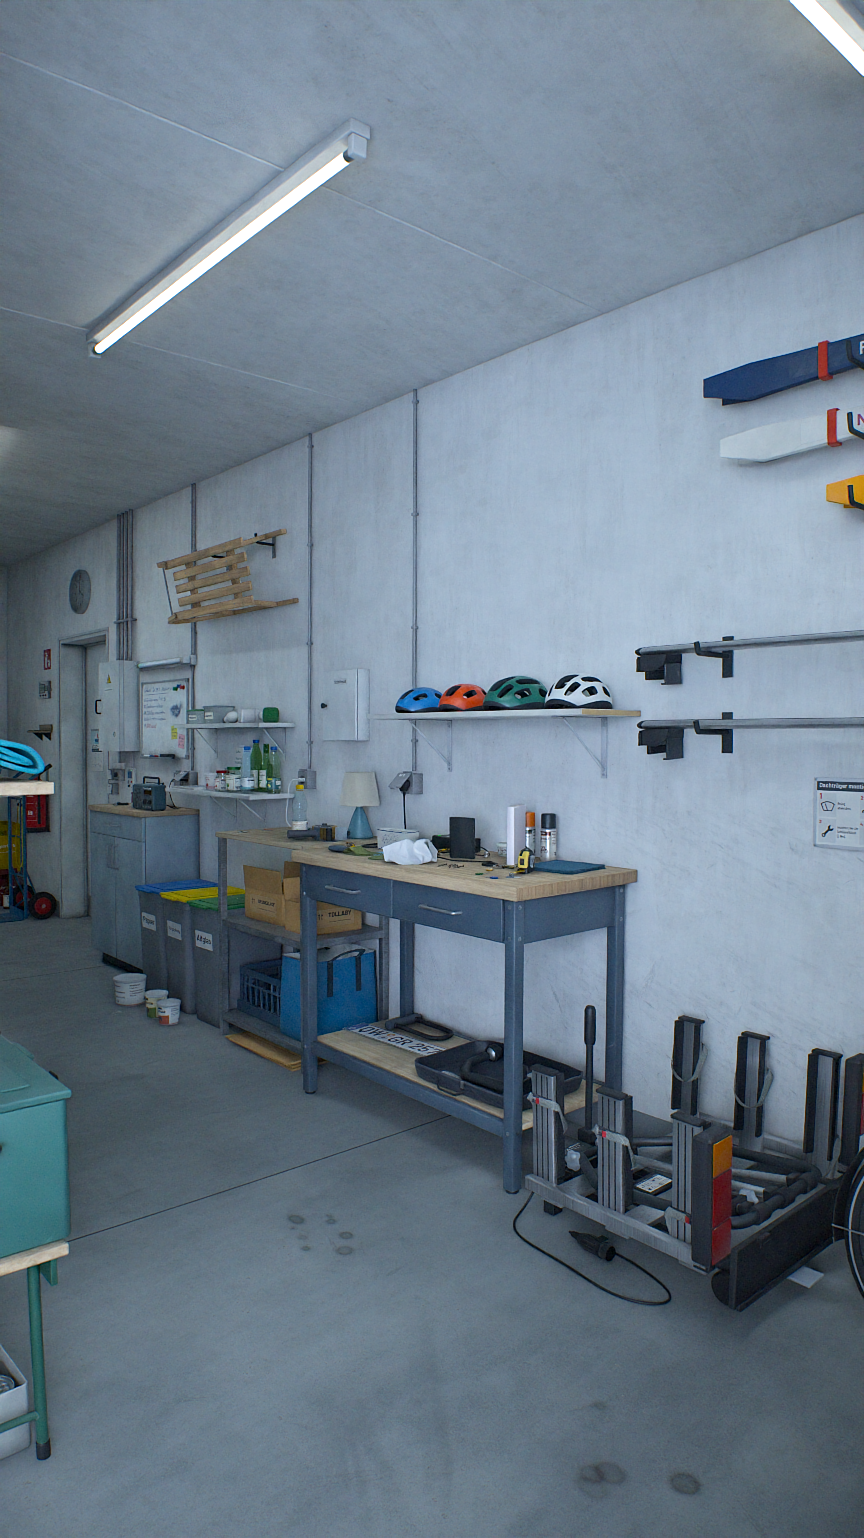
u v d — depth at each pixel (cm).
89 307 301.1
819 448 254.2
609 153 219.6
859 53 173.1
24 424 415.7
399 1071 318.1
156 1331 205.2
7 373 355.6
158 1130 315.4
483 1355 198.3
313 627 436.4
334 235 258.6
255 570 474.0
